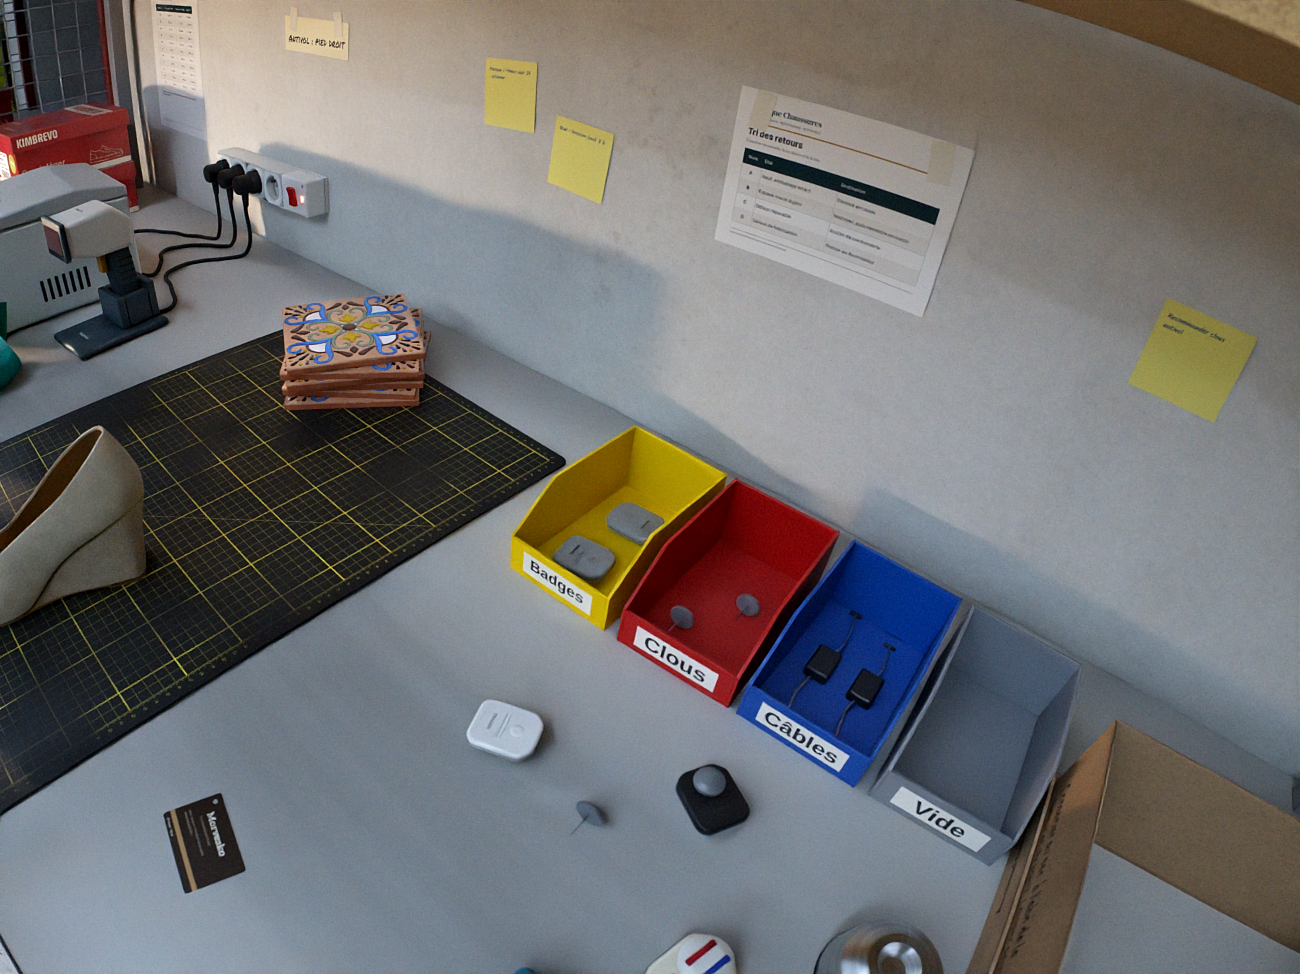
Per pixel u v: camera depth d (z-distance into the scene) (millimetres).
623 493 734
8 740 418
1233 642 543
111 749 439
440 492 697
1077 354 534
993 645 572
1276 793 526
